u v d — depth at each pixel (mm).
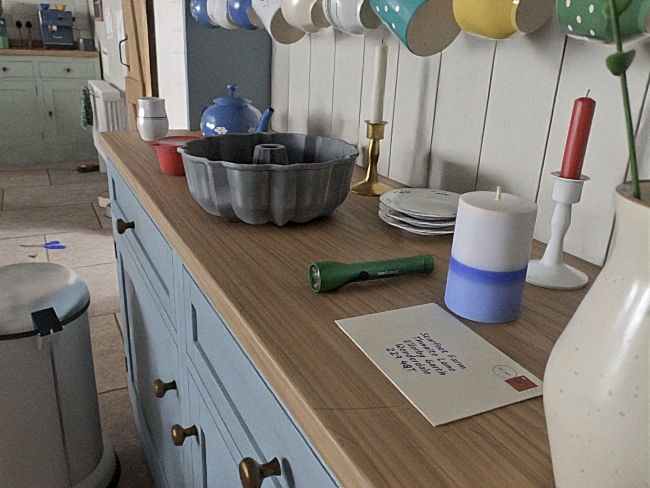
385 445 369
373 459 356
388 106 1047
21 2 4776
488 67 811
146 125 1298
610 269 277
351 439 373
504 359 474
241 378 590
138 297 1268
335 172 754
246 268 635
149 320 1164
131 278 1335
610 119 652
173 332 902
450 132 902
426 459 359
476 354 480
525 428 392
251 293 575
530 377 450
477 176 864
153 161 1120
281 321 522
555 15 700
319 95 1285
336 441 372
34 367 1194
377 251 704
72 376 1268
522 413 408
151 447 1351
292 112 1427
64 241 3069
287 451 491
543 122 737
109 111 3772
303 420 416
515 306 540
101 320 2268
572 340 289
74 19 4727
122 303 1515
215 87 1461
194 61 1414
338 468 371
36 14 4855
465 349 487
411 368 455
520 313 560
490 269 519
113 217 1446
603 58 650
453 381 440
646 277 253
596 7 407
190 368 818
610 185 662
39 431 1247
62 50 4608
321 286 571
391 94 1033
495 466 355
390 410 404
